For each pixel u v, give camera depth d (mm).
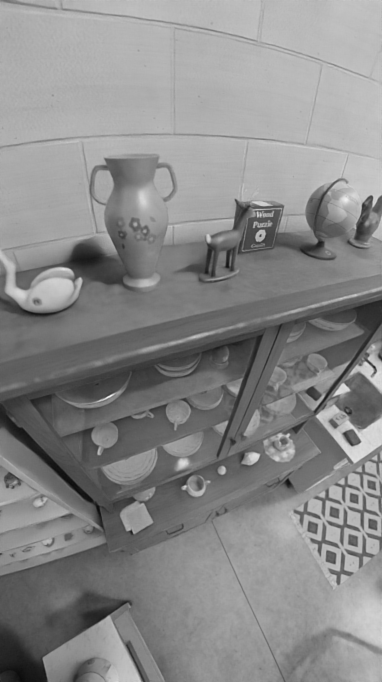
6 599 1357
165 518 1136
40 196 481
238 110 494
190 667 1152
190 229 663
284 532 1723
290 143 586
